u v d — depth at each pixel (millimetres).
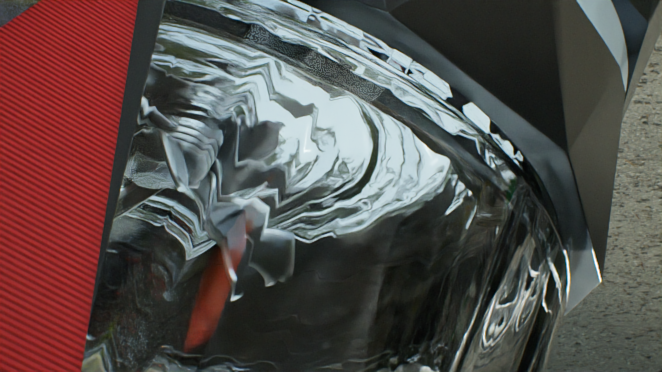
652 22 119
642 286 3743
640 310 3930
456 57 95
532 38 101
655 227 3332
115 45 76
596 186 107
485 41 98
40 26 73
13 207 63
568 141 100
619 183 3083
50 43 73
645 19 116
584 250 108
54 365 59
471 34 97
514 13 100
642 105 2718
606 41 111
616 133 112
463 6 97
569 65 103
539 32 102
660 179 3060
